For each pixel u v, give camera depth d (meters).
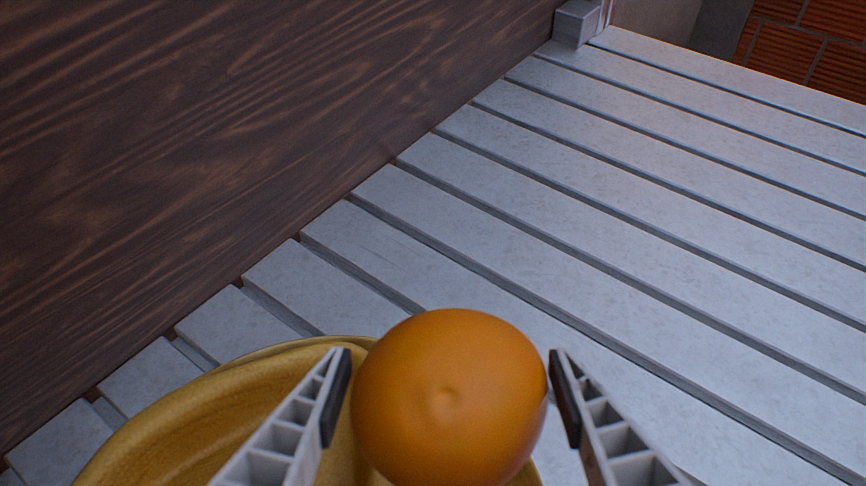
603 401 0.130
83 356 0.362
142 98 0.315
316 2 0.380
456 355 0.134
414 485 0.136
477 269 0.452
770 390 0.373
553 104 0.589
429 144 0.546
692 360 0.389
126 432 0.234
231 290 0.431
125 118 0.313
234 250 0.425
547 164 0.526
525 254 0.453
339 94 0.437
